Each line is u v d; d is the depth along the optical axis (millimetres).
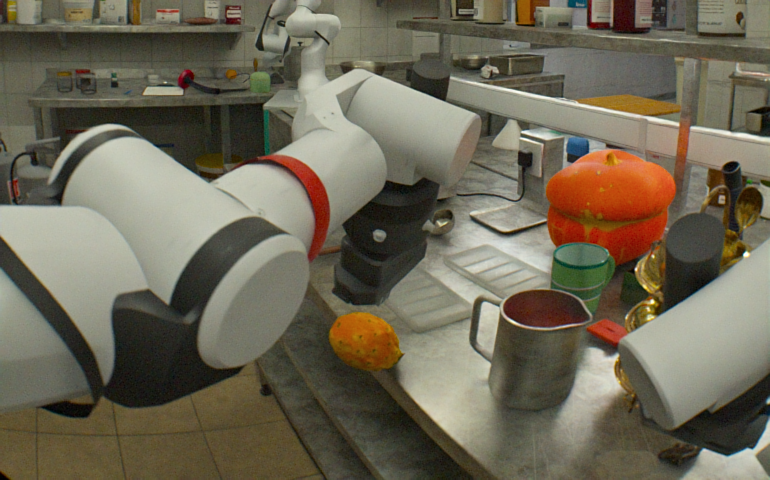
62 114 2886
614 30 1248
